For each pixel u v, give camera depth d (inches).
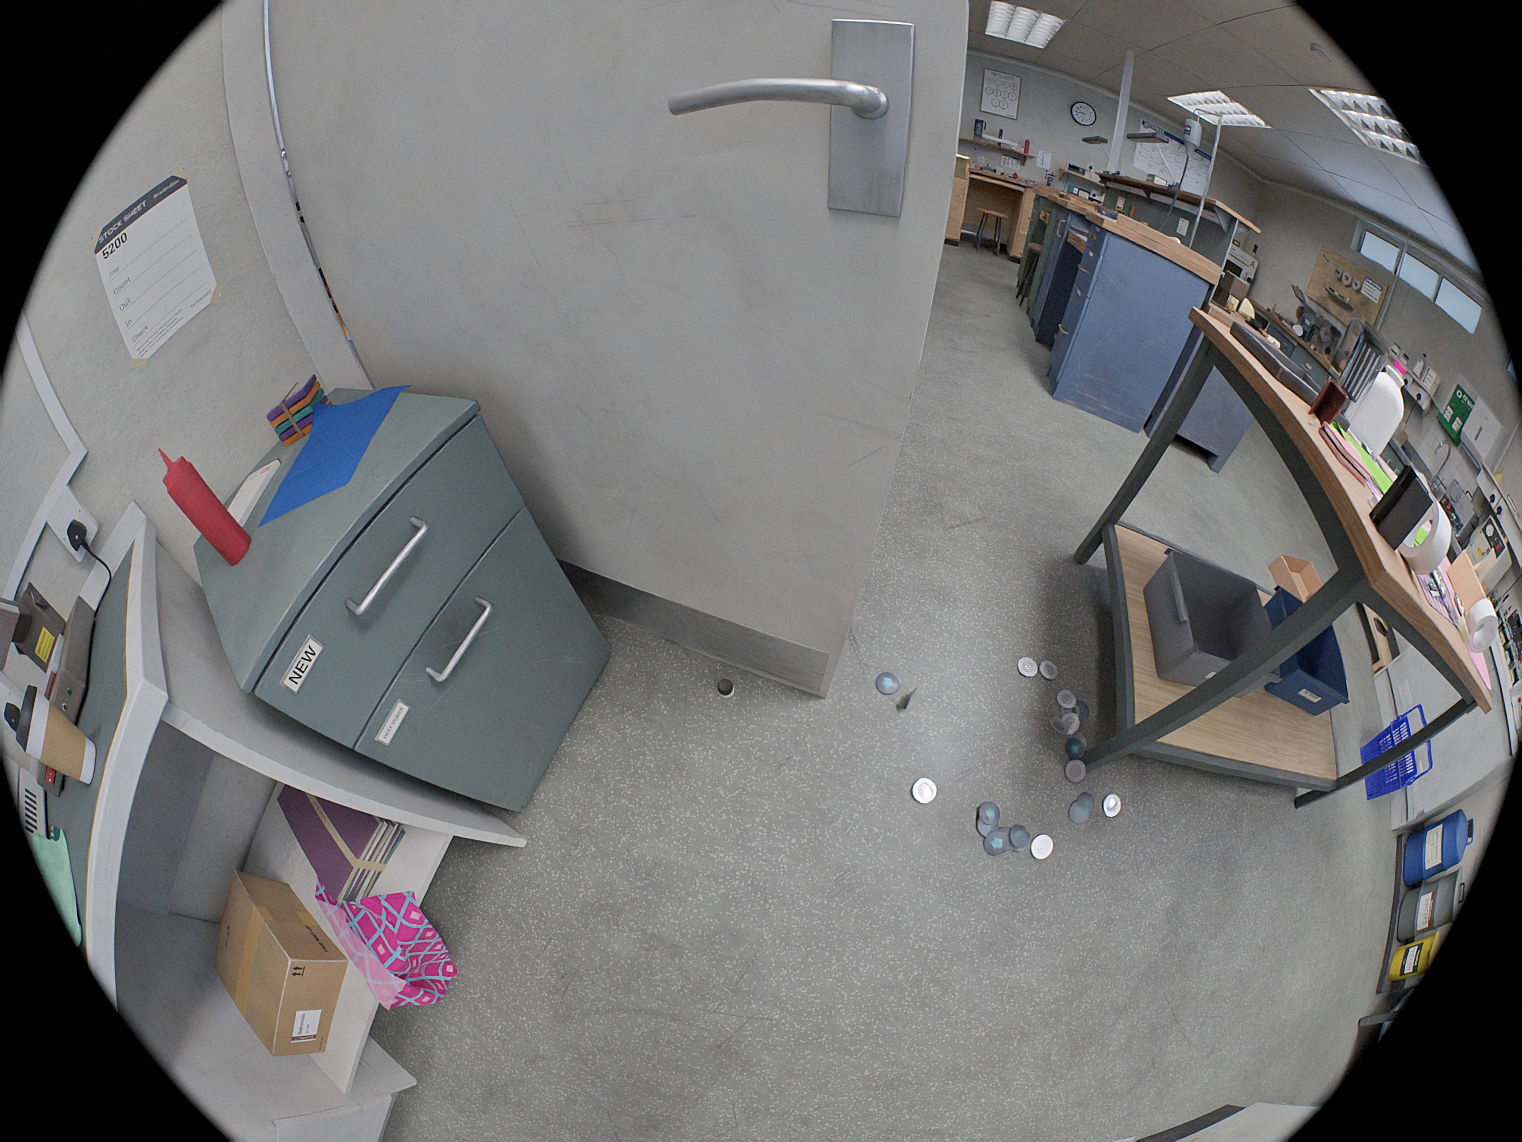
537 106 9.09
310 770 12.48
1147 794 30.19
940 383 71.66
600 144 10.33
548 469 27.38
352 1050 9.09
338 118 7.91
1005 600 44.86
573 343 18.32
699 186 11.12
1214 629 31.94
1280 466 66.49
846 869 30.18
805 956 25.89
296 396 17.59
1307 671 26.45
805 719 38.15
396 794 19.35
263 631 10.63
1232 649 30.20
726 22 6.13
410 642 18.50
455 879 27.85
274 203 10.72
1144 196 54.22
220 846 14.01
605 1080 17.96
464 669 22.80
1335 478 9.07
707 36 6.61
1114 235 42.91
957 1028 20.42
